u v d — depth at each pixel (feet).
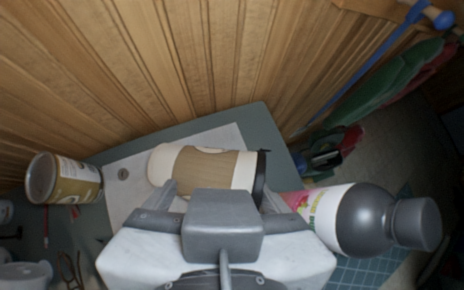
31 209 0.602
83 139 0.691
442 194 3.365
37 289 0.339
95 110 0.565
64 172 0.463
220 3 0.378
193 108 0.904
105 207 0.694
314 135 2.562
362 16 0.517
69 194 0.482
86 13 0.238
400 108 4.690
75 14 0.224
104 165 0.778
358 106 1.394
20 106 0.312
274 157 0.854
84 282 0.508
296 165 2.223
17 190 0.625
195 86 0.726
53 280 0.467
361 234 0.189
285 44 0.635
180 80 0.657
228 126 0.902
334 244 0.236
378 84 1.082
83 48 0.316
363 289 2.399
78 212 0.626
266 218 0.287
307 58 0.780
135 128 0.841
